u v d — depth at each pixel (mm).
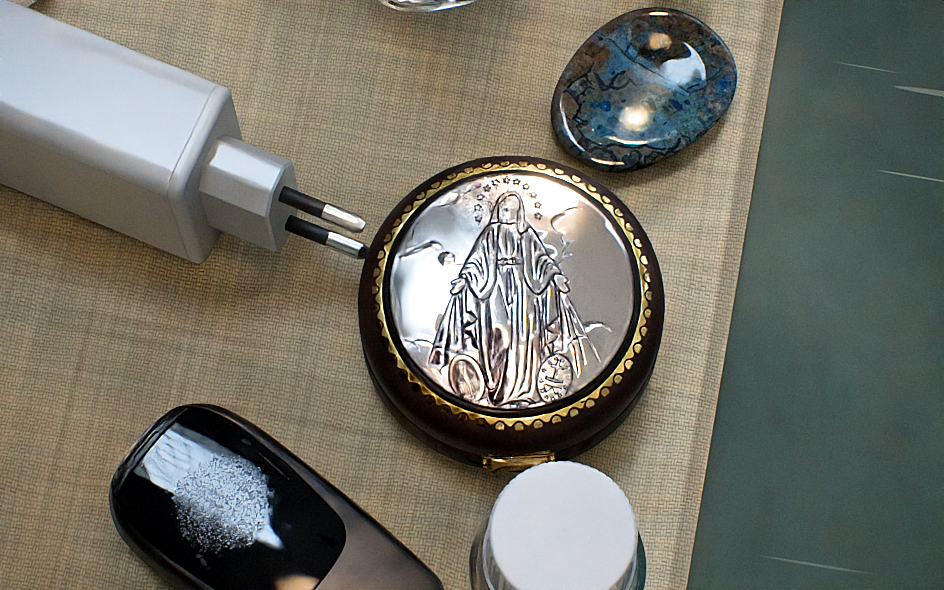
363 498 541
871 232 561
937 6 578
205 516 524
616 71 564
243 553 522
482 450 524
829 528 541
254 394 548
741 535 540
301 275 556
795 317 555
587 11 575
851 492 543
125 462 534
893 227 561
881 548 539
